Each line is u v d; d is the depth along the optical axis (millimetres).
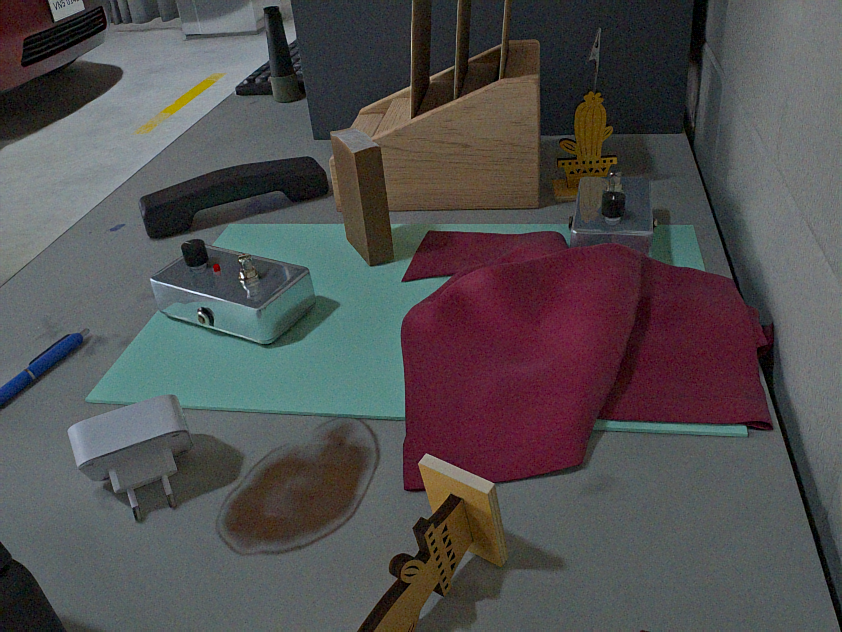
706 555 356
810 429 403
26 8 3871
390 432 450
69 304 612
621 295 486
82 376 525
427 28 700
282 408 472
